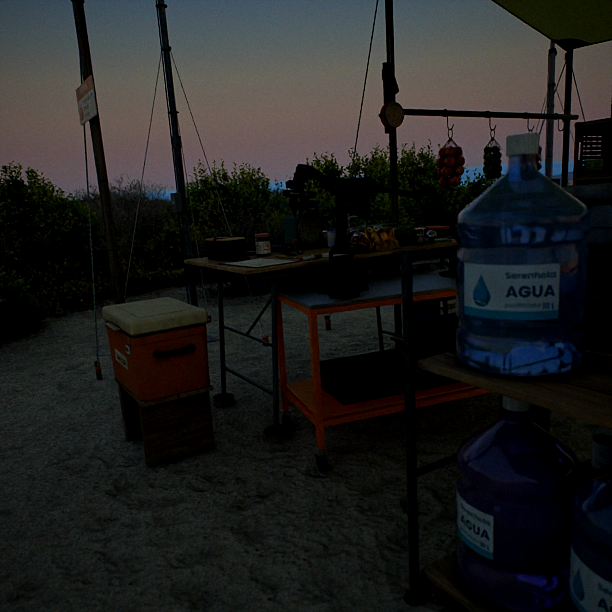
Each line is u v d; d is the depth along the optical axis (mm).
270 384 3187
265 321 4838
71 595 1542
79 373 3646
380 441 2369
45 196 8760
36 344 4534
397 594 1465
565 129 4265
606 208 1261
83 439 2589
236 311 5358
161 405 2246
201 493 2039
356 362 2431
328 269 2424
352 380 2208
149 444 2244
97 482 2172
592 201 1286
